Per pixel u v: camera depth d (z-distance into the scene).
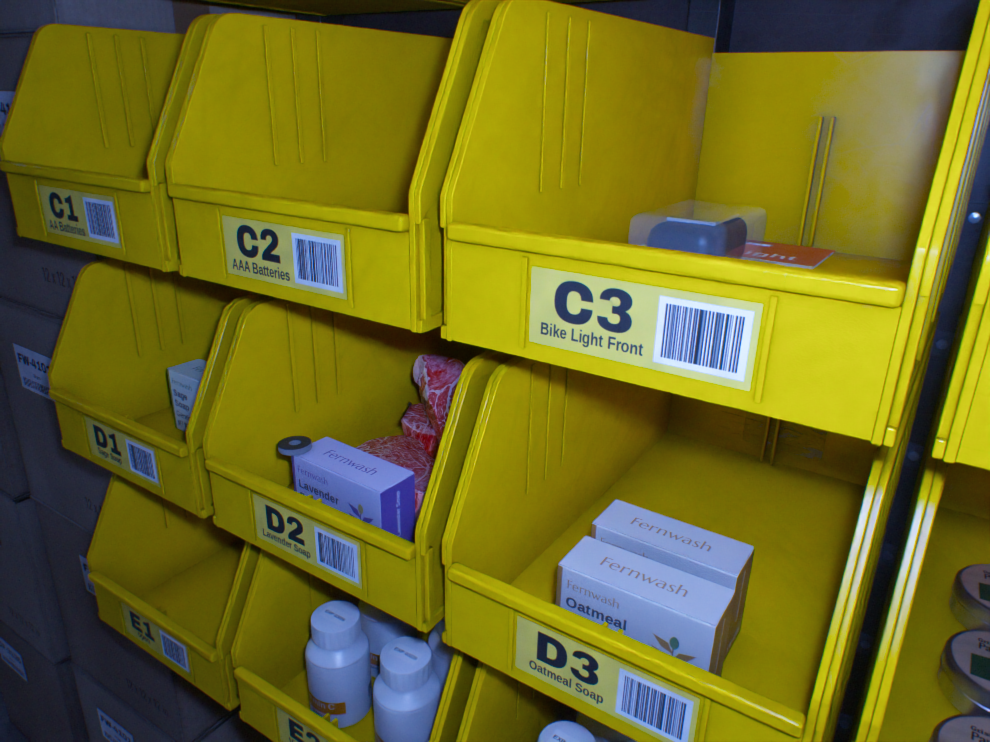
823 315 0.277
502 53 0.367
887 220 0.580
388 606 0.482
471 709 0.507
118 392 0.727
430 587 0.460
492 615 0.428
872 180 0.578
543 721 0.625
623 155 0.513
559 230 0.458
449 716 0.520
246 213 0.448
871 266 0.558
